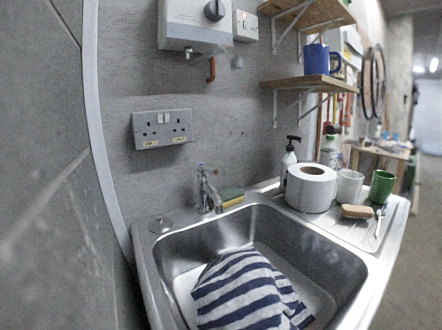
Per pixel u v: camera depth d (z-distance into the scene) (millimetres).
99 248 237
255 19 449
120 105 357
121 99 355
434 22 1330
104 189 371
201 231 437
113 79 333
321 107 756
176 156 464
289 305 282
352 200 454
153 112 363
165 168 454
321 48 387
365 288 206
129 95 363
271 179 686
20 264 63
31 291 63
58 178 157
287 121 687
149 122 365
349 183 449
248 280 278
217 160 541
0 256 52
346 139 1071
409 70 1605
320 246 358
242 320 229
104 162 360
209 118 494
